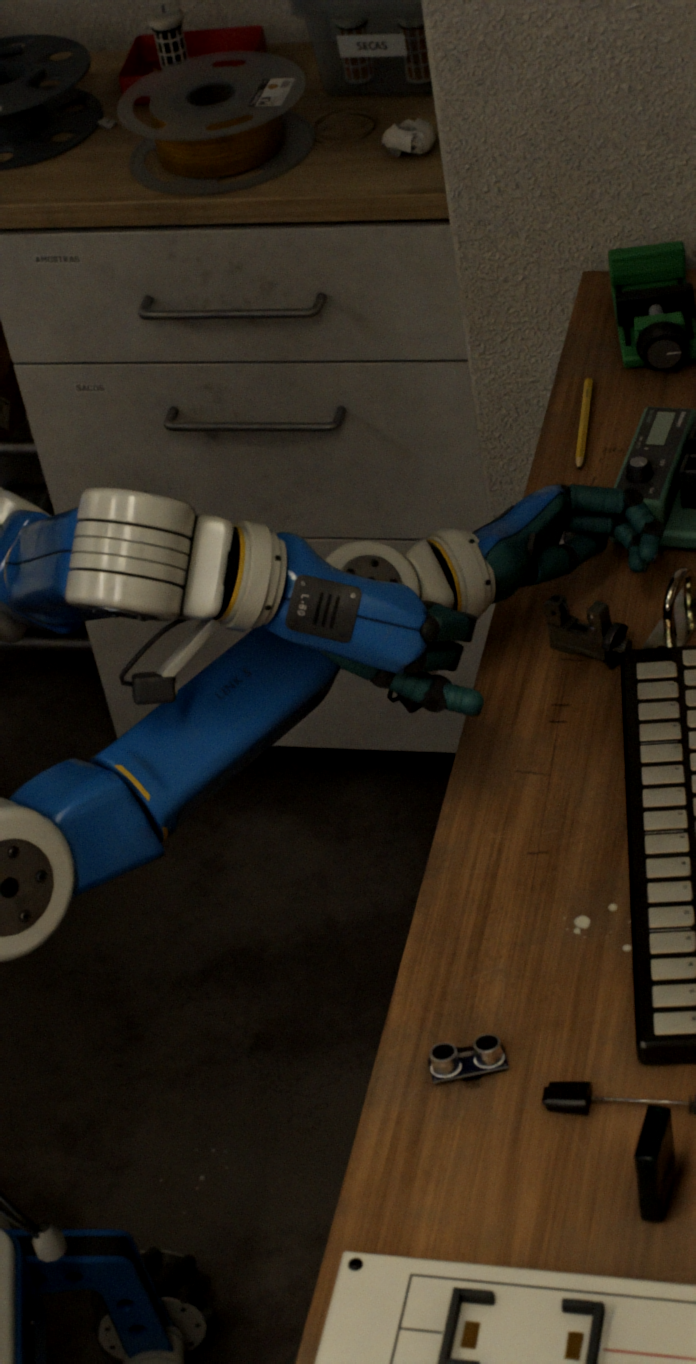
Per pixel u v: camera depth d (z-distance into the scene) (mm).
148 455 2602
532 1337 1182
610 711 1571
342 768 2920
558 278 2063
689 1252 1227
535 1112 1314
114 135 2512
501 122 1974
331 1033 2578
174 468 2606
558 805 1507
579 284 2012
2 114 2445
